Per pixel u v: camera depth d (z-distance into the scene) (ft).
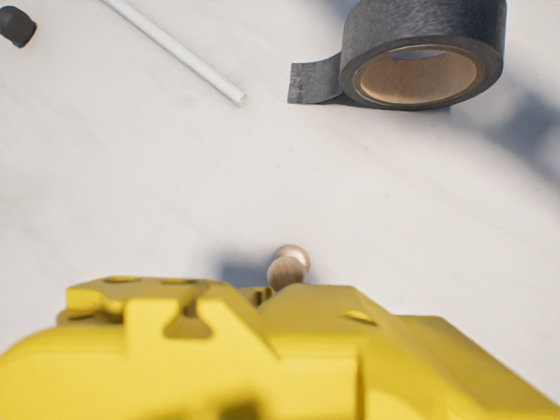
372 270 0.674
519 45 0.697
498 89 0.691
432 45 0.473
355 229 0.683
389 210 0.682
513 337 0.646
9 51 0.767
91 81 0.748
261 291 0.374
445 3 0.450
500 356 0.644
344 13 0.726
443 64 0.634
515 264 0.658
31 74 0.759
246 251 0.693
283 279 0.325
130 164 0.725
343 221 0.686
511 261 0.659
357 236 0.682
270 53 0.728
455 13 0.448
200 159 0.716
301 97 0.711
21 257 0.721
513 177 0.673
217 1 0.747
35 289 0.713
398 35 0.465
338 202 0.690
